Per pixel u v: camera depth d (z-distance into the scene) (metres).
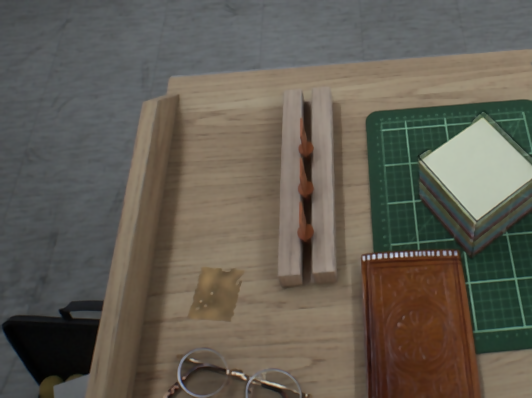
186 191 0.819
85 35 2.119
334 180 0.820
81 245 1.683
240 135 0.868
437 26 2.120
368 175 0.829
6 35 2.125
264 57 2.052
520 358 0.694
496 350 0.696
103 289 1.612
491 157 0.743
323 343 0.706
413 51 2.057
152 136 0.791
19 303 1.596
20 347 1.357
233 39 2.099
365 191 0.815
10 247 1.683
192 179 0.829
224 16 2.161
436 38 2.088
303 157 0.833
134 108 1.941
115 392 0.638
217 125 0.879
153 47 2.084
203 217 0.798
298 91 0.874
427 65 0.935
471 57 0.943
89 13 2.179
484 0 2.187
